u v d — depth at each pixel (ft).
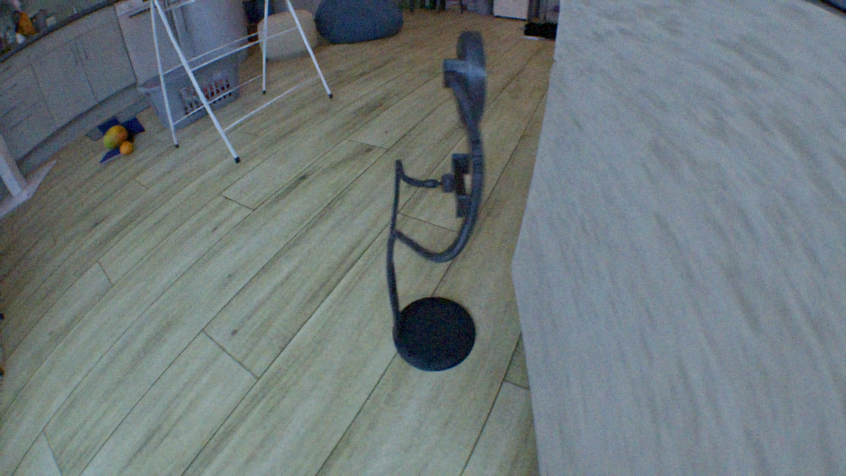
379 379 1.753
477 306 2.089
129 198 3.274
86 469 1.088
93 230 2.851
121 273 2.362
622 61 0.679
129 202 3.208
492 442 1.452
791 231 0.252
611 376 0.733
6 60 3.146
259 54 8.367
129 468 1.193
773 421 0.222
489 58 6.397
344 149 3.666
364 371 1.791
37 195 3.735
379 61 6.419
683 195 0.504
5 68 3.197
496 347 1.864
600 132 0.845
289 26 6.682
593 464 0.724
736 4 0.283
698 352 0.428
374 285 2.255
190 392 1.636
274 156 3.664
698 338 0.435
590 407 0.820
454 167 1.244
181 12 6.824
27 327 1.790
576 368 0.961
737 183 0.360
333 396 1.677
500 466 1.353
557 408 1.073
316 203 2.958
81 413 1.366
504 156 3.421
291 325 2.027
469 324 1.959
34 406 1.267
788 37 0.205
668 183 0.552
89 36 5.000
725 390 0.340
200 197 3.154
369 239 2.588
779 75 0.241
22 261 2.469
